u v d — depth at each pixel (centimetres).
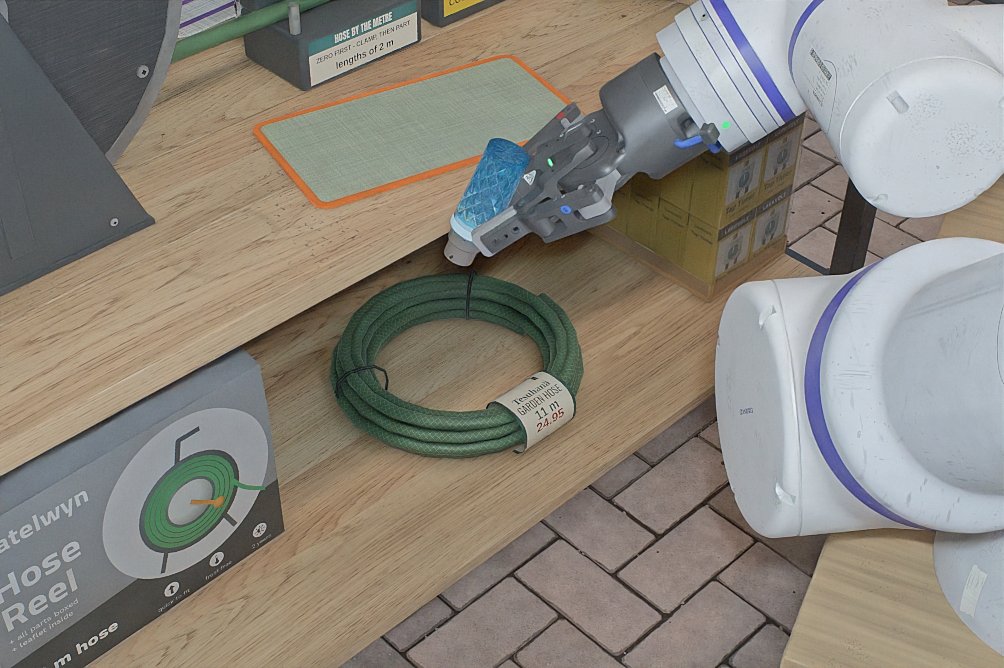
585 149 91.2
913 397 64.2
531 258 222.4
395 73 148.3
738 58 85.6
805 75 80.9
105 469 146.8
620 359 203.7
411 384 198.8
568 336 197.6
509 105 142.7
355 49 146.6
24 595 146.6
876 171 74.8
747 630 190.6
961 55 72.8
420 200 129.9
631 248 222.0
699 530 204.7
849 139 74.8
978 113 73.2
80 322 115.4
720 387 88.9
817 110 79.7
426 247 224.3
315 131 138.3
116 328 114.9
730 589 196.5
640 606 193.6
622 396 197.5
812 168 280.6
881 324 69.1
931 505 69.0
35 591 147.6
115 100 119.1
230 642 163.3
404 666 185.1
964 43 74.3
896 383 66.1
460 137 137.8
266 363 201.9
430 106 142.4
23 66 108.9
